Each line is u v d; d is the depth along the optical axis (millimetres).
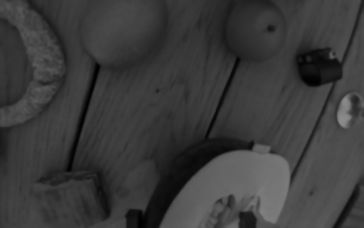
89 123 184
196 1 175
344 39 205
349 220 1131
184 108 195
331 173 243
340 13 198
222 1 179
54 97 175
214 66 190
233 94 199
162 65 183
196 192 125
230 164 131
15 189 186
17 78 166
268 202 167
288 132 219
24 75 166
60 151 186
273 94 206
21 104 160
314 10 193
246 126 209
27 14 144
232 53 190
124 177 201
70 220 170
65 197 165
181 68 186
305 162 232
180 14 176
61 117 179
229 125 206
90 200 169
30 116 165
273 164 152
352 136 236
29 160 183
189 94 193
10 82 165
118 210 208
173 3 173
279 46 149
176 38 180
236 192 143
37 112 166
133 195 207
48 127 179
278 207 178
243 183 143
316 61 179
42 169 187
